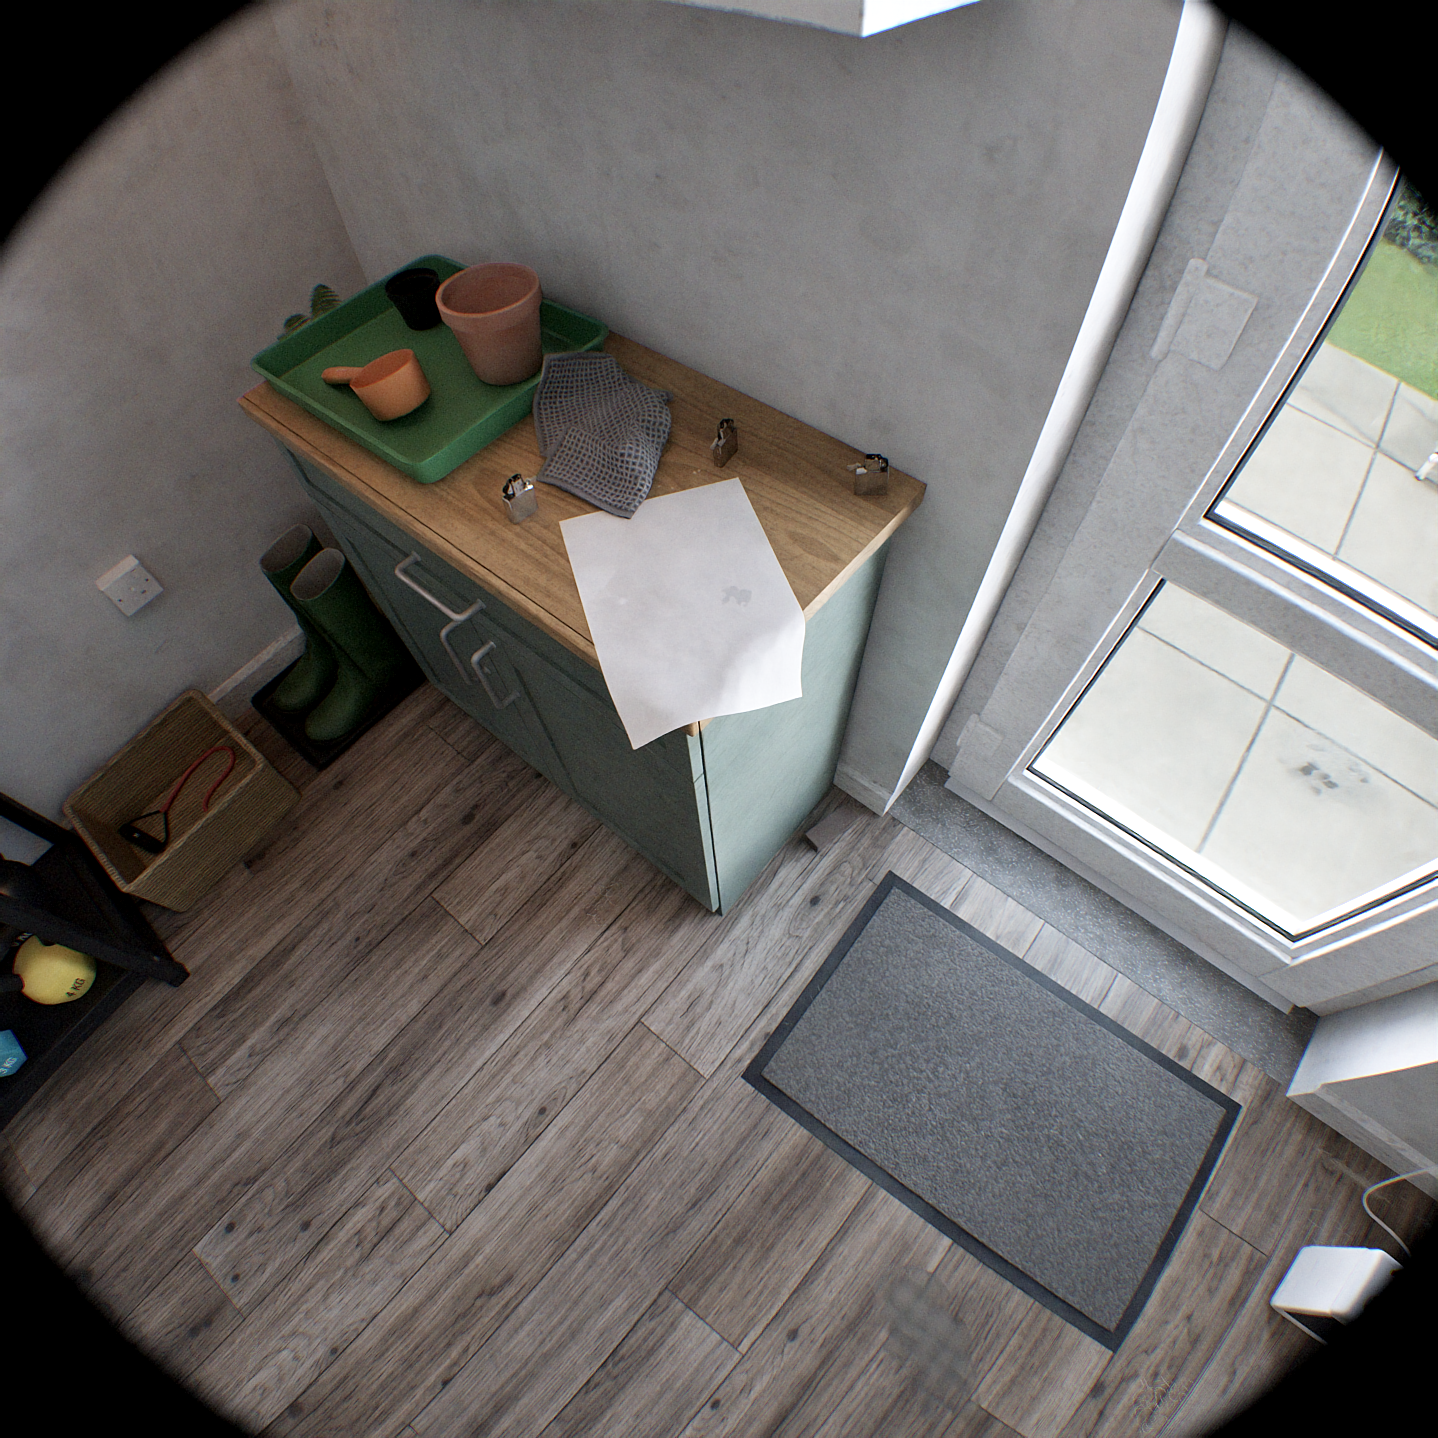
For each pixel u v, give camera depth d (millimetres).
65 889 1357
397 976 1387
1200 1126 1212
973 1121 1238
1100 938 1393
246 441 1359
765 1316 1104
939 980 1359
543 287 1041
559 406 922
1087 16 429
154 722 1481
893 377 775
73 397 1067
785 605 764
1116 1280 1100
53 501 1129
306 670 1661
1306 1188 1149
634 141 755
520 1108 1270
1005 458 756
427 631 1278
